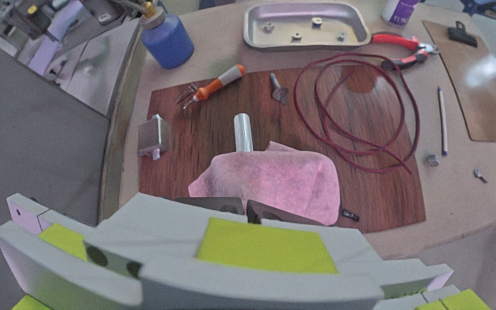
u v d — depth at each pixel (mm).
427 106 263
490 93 241
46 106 213
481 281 704
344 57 311
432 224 213
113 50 427
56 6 725
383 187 240
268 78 315
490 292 651
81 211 270
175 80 349
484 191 204
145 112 339
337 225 237
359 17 300
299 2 330
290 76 310
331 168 231
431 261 853
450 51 282
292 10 346
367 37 284
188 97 328
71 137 264
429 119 256
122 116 396
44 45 598
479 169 216
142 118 336
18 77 160
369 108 275
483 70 257
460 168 225
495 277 673
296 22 346
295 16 352
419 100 268
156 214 56
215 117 308
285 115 291
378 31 321
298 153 244
